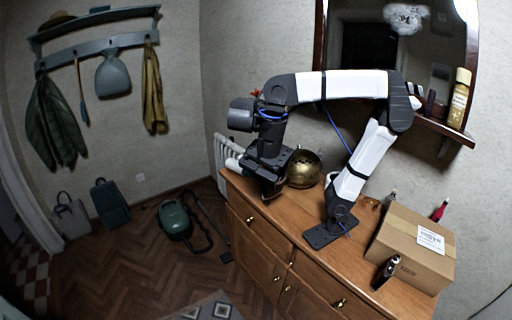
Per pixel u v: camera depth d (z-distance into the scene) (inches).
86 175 48.83
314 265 18.62
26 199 25.98
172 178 73.87
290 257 22.88
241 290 41.55
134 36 39.59
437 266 10.53
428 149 17.05
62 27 21.20
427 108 13.47
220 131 62.68
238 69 43.68
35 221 29.28
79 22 24.55
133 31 40.84
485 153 10.42
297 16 25.32
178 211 53.83
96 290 32.58
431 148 16.67
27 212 26.56
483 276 9.75
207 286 41.81
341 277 15.07
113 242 48.99
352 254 17.18
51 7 16.25
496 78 6.73
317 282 19.03
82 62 34.42
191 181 80.67
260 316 35.43
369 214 22.31
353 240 18.81
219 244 54.40
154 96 49.84
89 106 42.06
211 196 74.55
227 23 40.80
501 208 8.63
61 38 25.23
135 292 36.22
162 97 57.98
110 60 37.22
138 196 66.33
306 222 21.61
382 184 23.92
